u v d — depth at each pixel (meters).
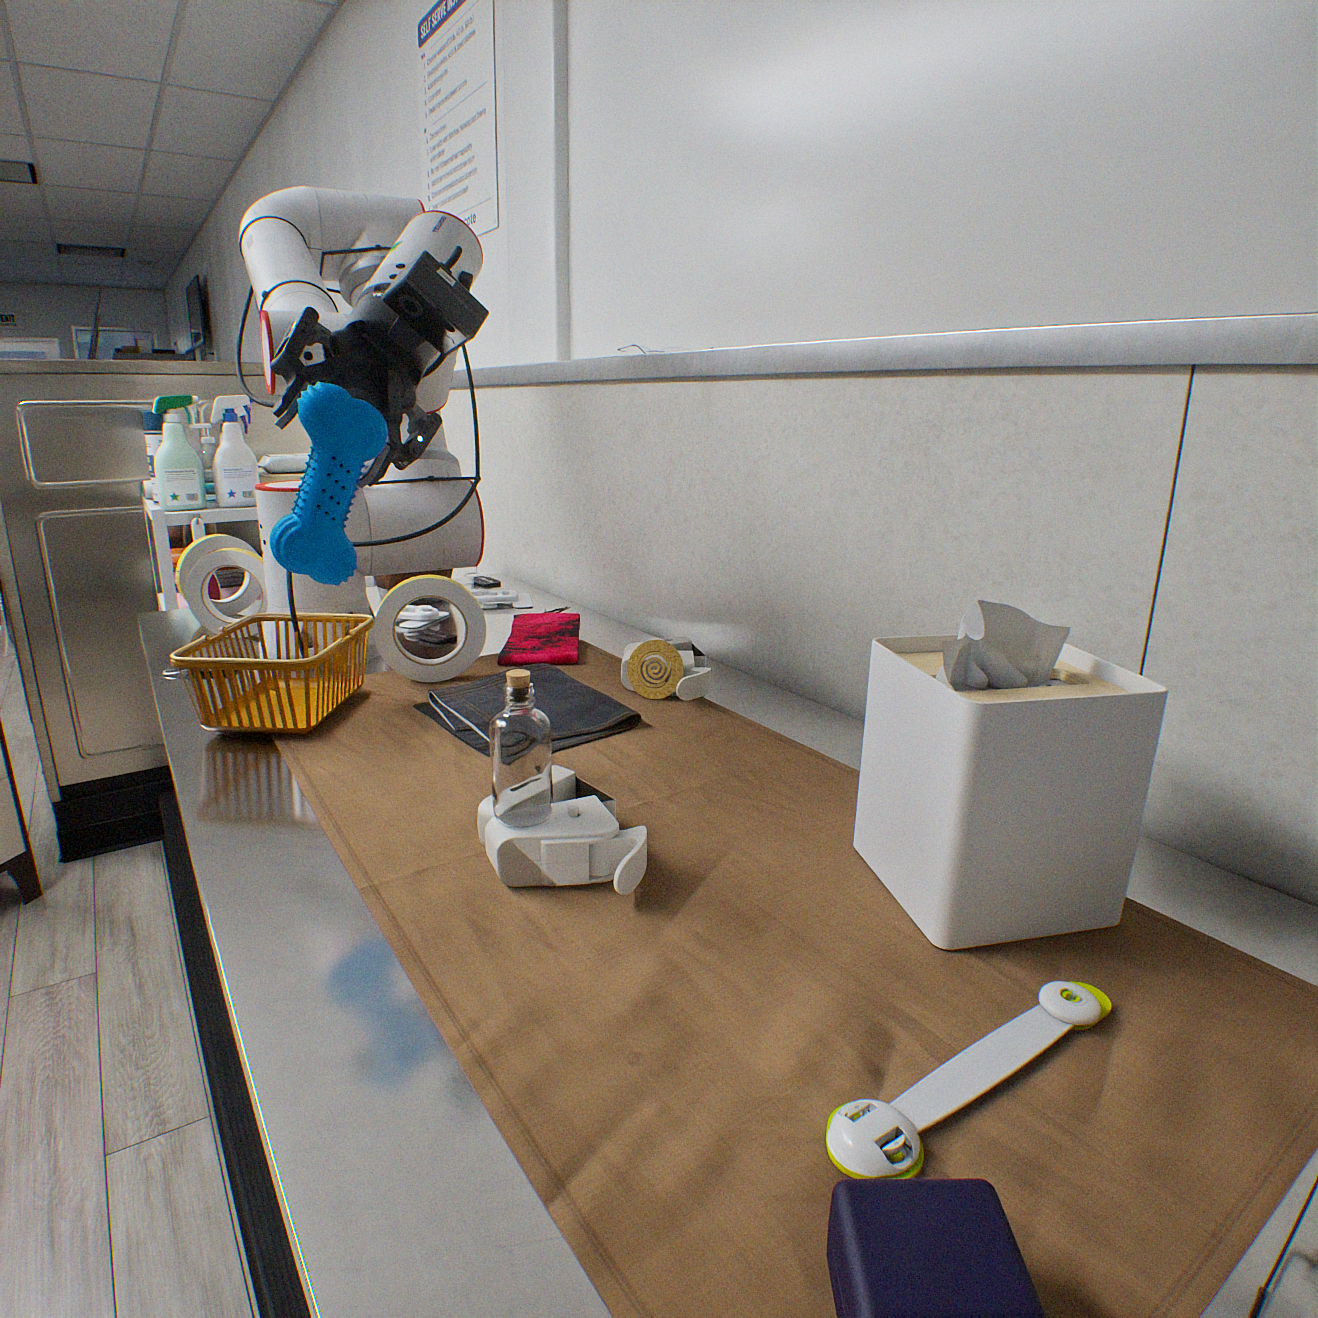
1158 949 0.468
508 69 1.871
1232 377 0.513
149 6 2.863
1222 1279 0.279
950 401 0.692
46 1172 1.341
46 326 9.586
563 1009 0.418
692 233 1.469
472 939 0.473
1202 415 0.532
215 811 0.616
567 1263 0.289
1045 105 0.913
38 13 2.863
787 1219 0.307
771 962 0.457
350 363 0.627
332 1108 0.354
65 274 8.820
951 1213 0.268
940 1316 0.235
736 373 0.900
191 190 5.478
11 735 3.186
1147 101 0.824
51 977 1.828
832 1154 0.331
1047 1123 0.349
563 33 1.703
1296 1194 0.312
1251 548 0.519
